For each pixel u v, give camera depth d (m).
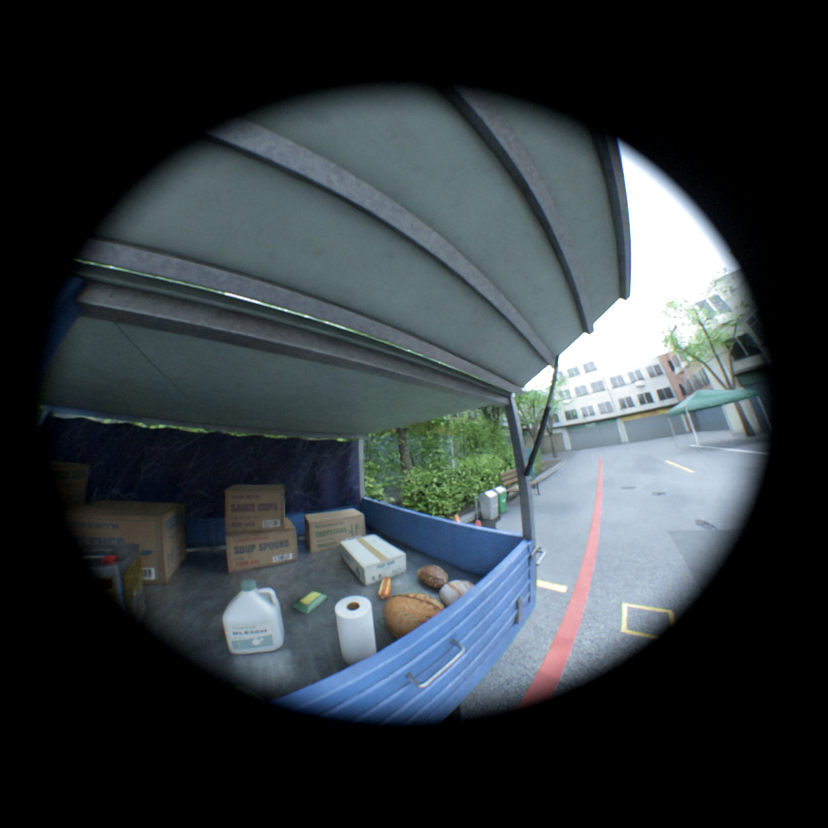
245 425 1.321
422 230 0.246
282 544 0.956
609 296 0.528
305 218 0.203
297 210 0.191
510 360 0.662
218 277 0.204
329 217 0.213
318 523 1.197
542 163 0.184
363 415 1.127
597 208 0.259
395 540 1.334
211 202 0.140
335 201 0.197
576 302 0.504
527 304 0.468
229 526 0.835
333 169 0.149
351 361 0.398
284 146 0.111
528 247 0.328
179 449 1.023
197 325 0.225
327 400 0.805
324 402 0.831
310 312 0.305
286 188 0.163
